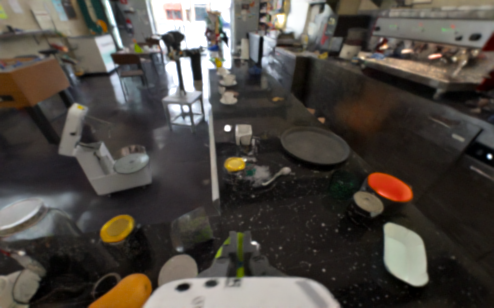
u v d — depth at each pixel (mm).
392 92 1703
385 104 1781
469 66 1422
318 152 812
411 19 1591
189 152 2373
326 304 89
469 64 1421
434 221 1456
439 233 520
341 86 2355
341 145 859
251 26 7247
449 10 1348
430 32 1465
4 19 3259
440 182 1394
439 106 1344
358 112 2116
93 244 476
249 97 1351
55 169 2067
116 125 2896
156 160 2231
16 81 1941
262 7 5972
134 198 1768
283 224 533
